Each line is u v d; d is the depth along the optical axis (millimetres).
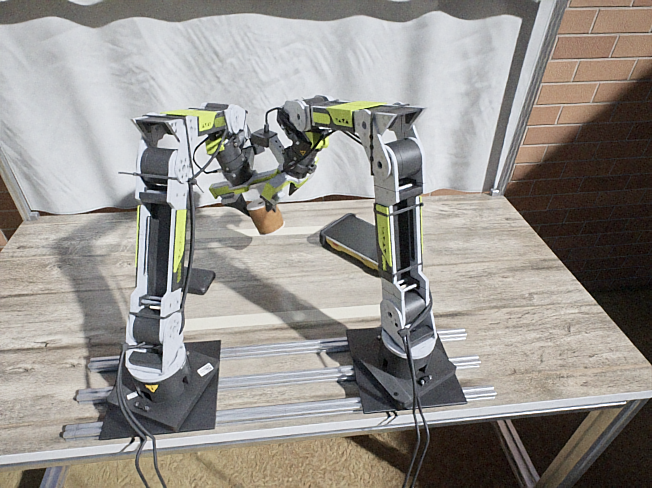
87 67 1027
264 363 843
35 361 842
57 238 1154
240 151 924
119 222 1215
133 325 683
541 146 1591
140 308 701
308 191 1303
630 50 1407
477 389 780
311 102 757
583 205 1796
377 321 932
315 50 1064
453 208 1290
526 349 877
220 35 1010
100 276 1037
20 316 933
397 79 1136
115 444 715
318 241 1155
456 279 1041
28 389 793
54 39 976
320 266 1074
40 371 824
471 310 961
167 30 998
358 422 757
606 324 932
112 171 1190
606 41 1379
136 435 699
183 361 723
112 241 1146
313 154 867
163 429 707
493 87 1165
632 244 1982
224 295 990
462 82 1163
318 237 1169
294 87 1108
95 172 1200
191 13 980
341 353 864
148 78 1048
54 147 1132
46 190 1196
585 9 1309
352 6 1005
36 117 1081
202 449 774
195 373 775
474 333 909
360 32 1042
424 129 1209
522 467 1252
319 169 1275
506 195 1711
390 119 581
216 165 1226
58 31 967
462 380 817
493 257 1109
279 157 913
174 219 669
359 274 1052
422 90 1140
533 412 828
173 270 679
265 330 909
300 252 1117
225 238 1161
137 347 691
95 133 1118
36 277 1032
